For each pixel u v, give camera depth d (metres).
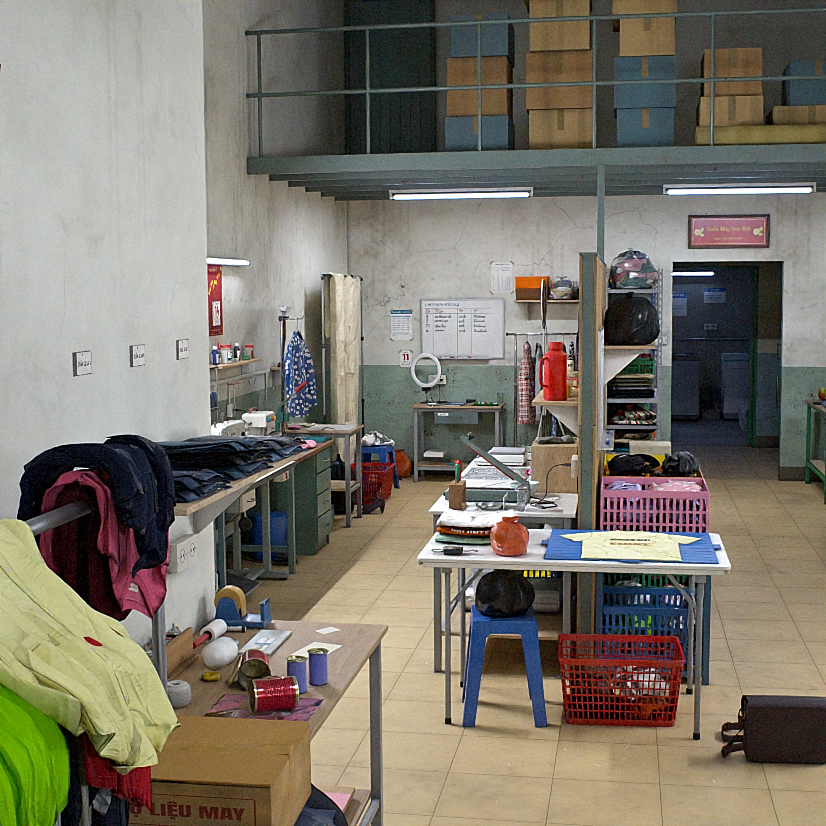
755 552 8.543
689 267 14.073
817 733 4.699
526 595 5.215
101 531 2.388
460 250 12.008
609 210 11.724
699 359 16.851
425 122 11.910
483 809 4.348
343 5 11.902
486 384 12.097
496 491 6.028
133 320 3.409
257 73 9.146
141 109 3.444
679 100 11.508
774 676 5.804
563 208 11.796
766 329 13.994
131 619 3.413
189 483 2.963
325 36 11.204
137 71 3.411
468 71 9.237
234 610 3.968
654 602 6.557
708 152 8.349
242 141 8.810
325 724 5.224
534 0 9.110
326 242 11.334
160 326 3.610
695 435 15.370
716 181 9.971
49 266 2.902
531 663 5.170
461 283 12.039
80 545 2.488
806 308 11.501
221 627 3.843
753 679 5.764
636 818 4.257
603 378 6.687
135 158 3.407
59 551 2.441
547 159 8.541
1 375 2.682
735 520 9.730
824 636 6.459
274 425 8.308
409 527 9.569
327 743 5.003
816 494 10.910
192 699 3.268
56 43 2.917
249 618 3.991
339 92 8.759
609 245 11.757
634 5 8.872
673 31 8.844
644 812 4.305
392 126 11.969
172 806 2.297
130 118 3.368
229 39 8.486
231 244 8.593
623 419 9.899
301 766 2.522
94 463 2.394
